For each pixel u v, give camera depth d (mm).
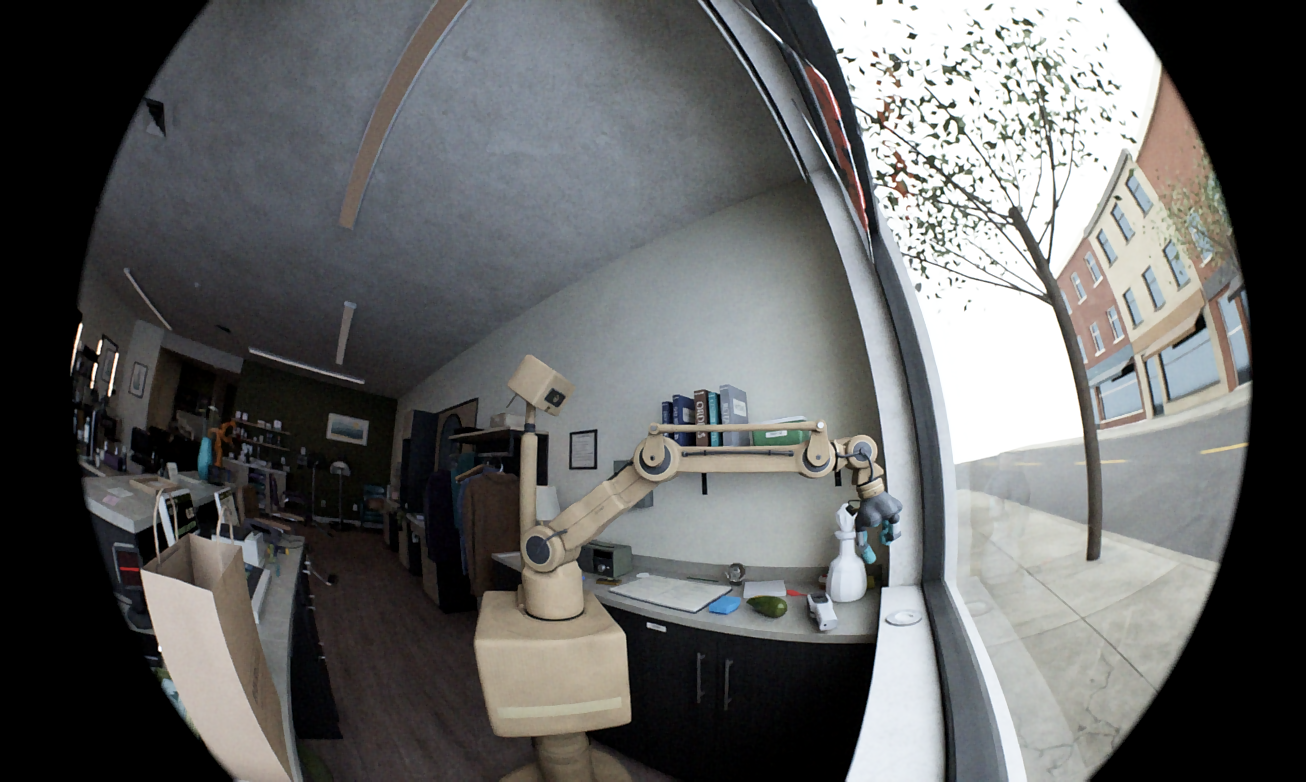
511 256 2032
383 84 707
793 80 739
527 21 669
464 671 1326
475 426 2893
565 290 2447
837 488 1098
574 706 483
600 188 1556
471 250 1912
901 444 770
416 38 561
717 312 1596
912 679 274
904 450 760
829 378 1215
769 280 1465
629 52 859
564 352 2258
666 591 1083
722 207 1714
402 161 1130
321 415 4307
